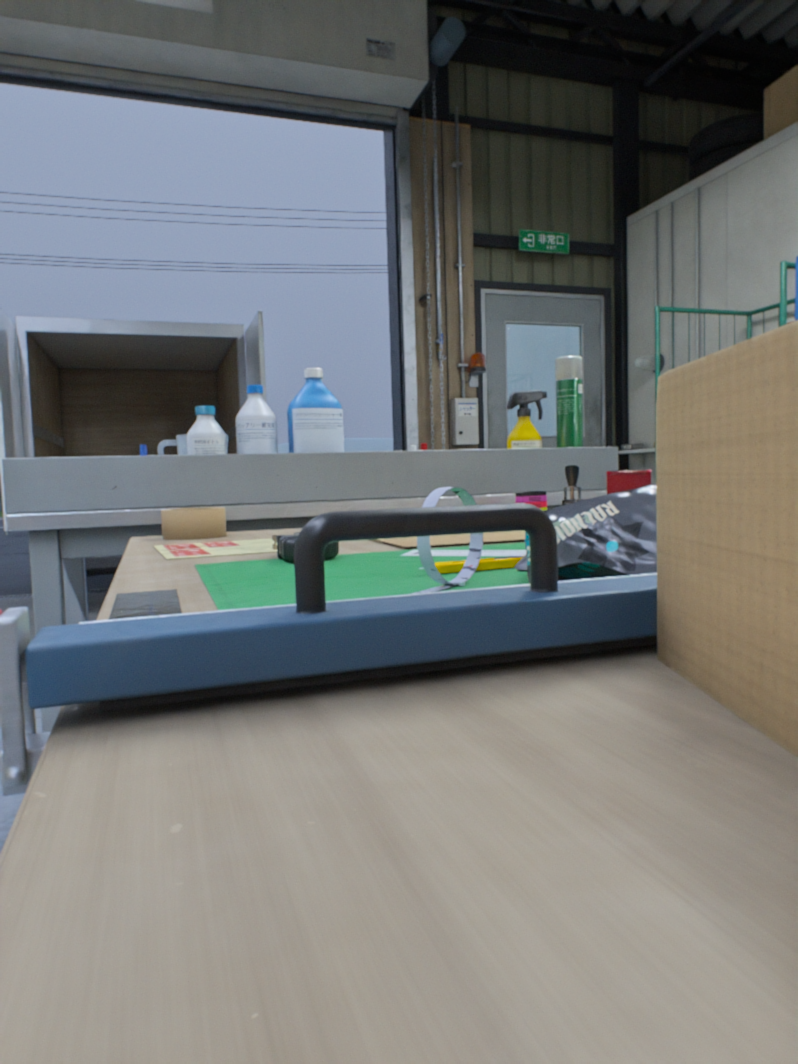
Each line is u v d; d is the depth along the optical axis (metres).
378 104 4.219
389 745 0.261
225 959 0.147
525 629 0.348
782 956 0.143
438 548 0.951
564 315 4.779
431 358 4.489
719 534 0.291
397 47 3.862
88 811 0.216
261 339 4.557
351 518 0.333
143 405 6.803
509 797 0.216
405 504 1.572
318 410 1.550
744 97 5.110
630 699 0.305
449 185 4.461
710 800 0.210
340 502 1.526
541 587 0.367
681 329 4.429
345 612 0.329
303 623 0.313
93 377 6.653
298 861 0.184
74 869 0.183
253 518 1.471
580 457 1.703
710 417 0.296
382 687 0.333
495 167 4.711
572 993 0.134
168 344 5.616
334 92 4.018
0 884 0.177
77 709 0.315
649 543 0.568
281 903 0.166
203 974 0.143
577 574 0.562
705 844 0.186
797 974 0.137
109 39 3.478
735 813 0.202
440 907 0.162
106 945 0.153
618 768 0.235
